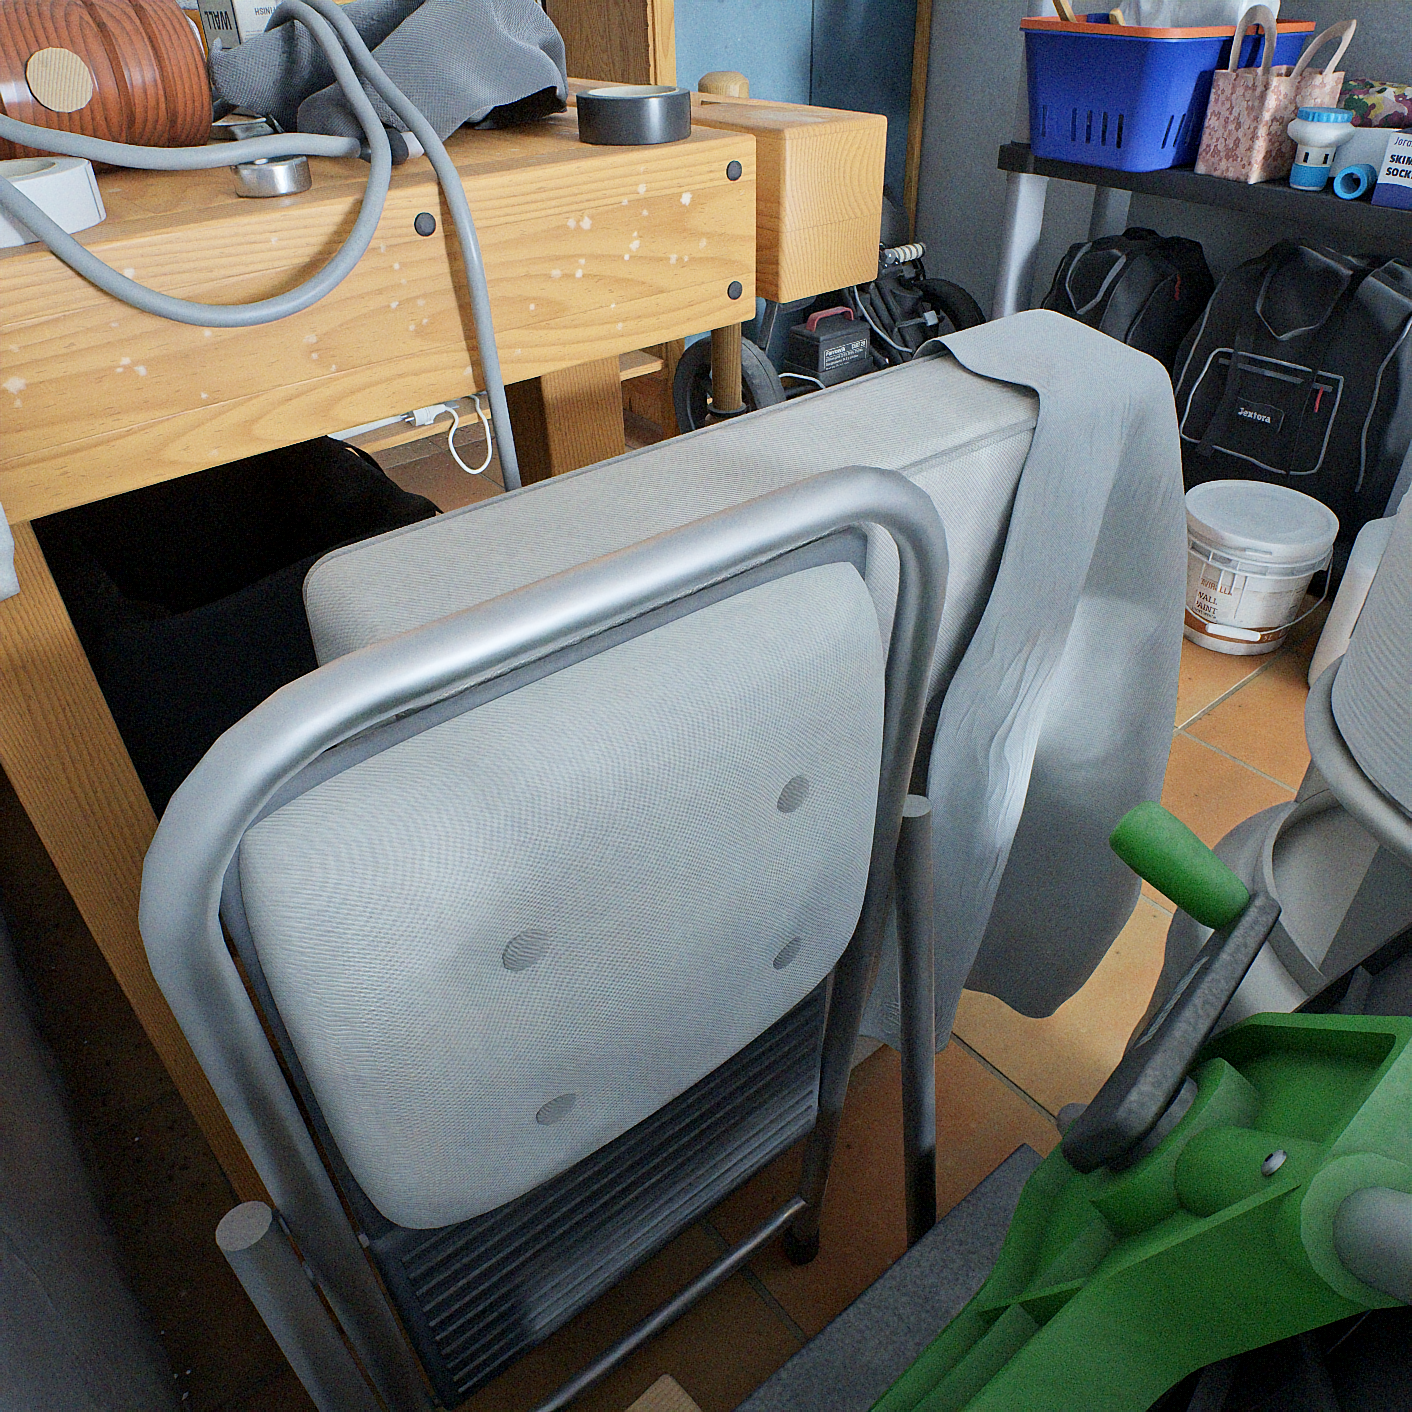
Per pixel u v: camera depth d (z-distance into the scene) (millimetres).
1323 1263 225
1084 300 1936
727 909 431
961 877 701
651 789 382
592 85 662
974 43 2316
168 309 341
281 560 969
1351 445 1677
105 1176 976
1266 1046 376
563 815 363
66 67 395
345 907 333
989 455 521
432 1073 377
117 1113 1031
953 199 2521
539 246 434
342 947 338
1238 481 1680
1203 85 1632
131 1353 754
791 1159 985
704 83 648
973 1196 684
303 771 341
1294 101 1570
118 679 599
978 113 2379
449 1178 419
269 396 392
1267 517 1589
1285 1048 361
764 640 416
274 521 953
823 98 2303
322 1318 431
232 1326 866
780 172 500
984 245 2509
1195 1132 327
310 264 380
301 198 379
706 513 443
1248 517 1590
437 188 397
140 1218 943
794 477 469
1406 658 465
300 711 291
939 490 509
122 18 409
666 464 469
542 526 426
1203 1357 275
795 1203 840
